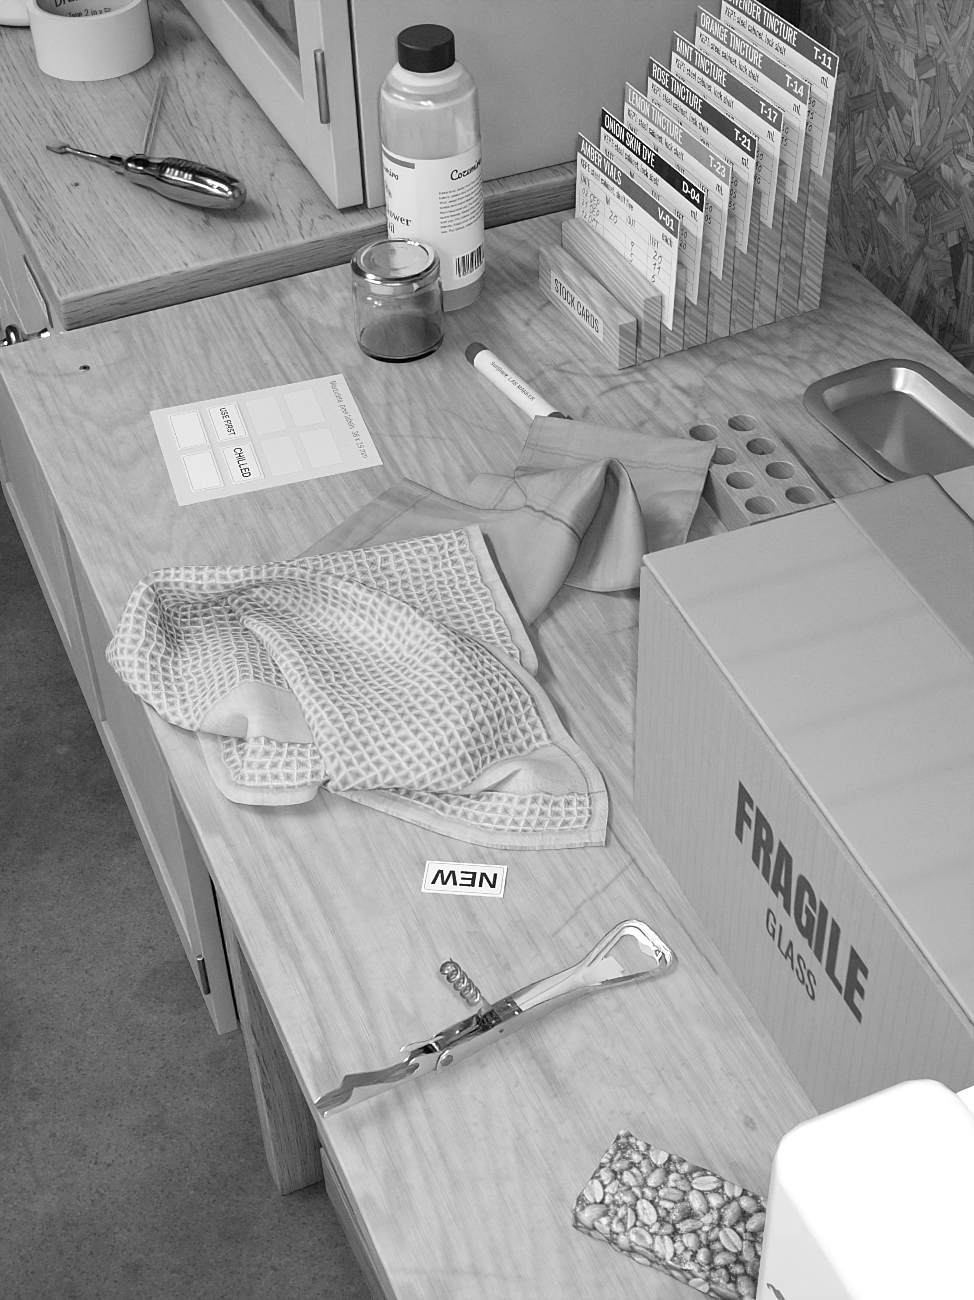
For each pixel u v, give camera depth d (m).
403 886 0.899
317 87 1.261
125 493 1.131
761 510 1.079
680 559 0.820
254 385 1.210
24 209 1.344
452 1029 0.825
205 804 0.942
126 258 1.291
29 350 1.247
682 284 1.191
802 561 0.816
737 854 0.809
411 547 1.063
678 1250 0.739
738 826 0.799
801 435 1.154
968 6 1.244
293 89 1.340
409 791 0.940
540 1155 0.789
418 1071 0.812
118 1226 1.765
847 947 0.724
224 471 1.143
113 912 2.044
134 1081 1.883
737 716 0.768
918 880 0.683
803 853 0.740
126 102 1.462
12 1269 1.736
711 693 0.788
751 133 1.171
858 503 0.841
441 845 0.918
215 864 0.913
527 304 1.271
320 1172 1.783
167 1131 1.839
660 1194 0.758
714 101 1.199
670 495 1.090
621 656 1.013
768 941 0.802
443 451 1.152
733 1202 0.754
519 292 1.282
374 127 1.292
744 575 0.811
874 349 1.219
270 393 1.202
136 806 1.948
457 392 1.198
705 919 0.871
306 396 1.198
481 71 1.298
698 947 0.867
